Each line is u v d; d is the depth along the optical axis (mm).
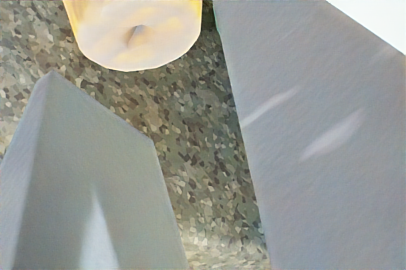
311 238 50
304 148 54
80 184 76
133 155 83
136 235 79
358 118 52
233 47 64
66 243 73
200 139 308
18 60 283
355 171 50
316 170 52
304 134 55
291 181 53
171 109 307
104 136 81
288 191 53
